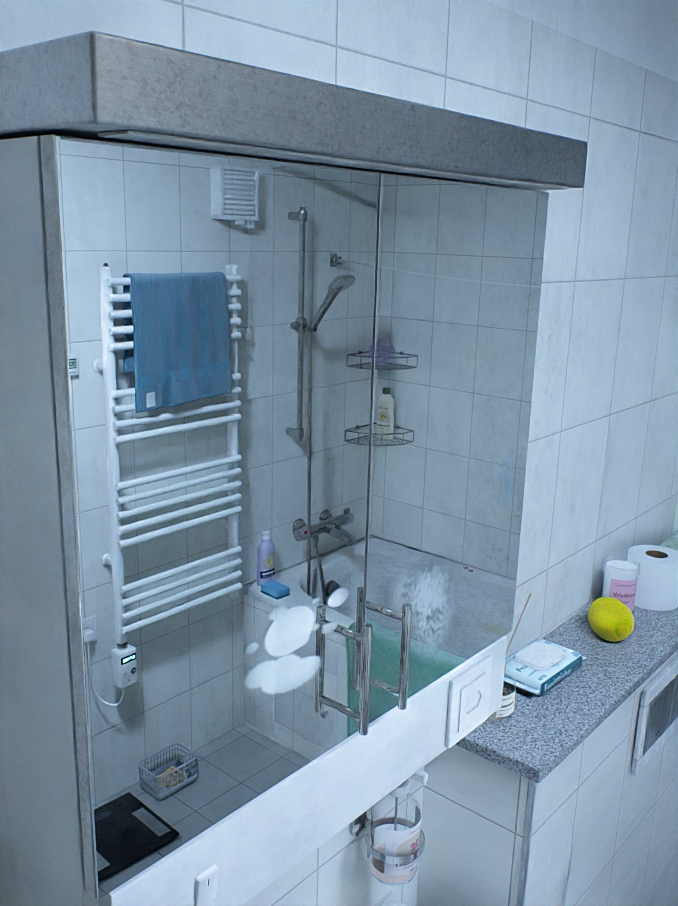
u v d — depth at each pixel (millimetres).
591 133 1323
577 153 870
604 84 1326
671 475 1918
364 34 895
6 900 724
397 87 951
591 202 1366
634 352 1619
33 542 580
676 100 1552
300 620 730
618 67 1352
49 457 546
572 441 1479
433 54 989
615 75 1349
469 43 1038
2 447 585
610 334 1518
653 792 1633
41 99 483
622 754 1439
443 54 1003
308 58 840
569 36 1218
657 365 1724
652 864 1730
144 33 697
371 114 620
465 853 1265
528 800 1170
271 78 541
